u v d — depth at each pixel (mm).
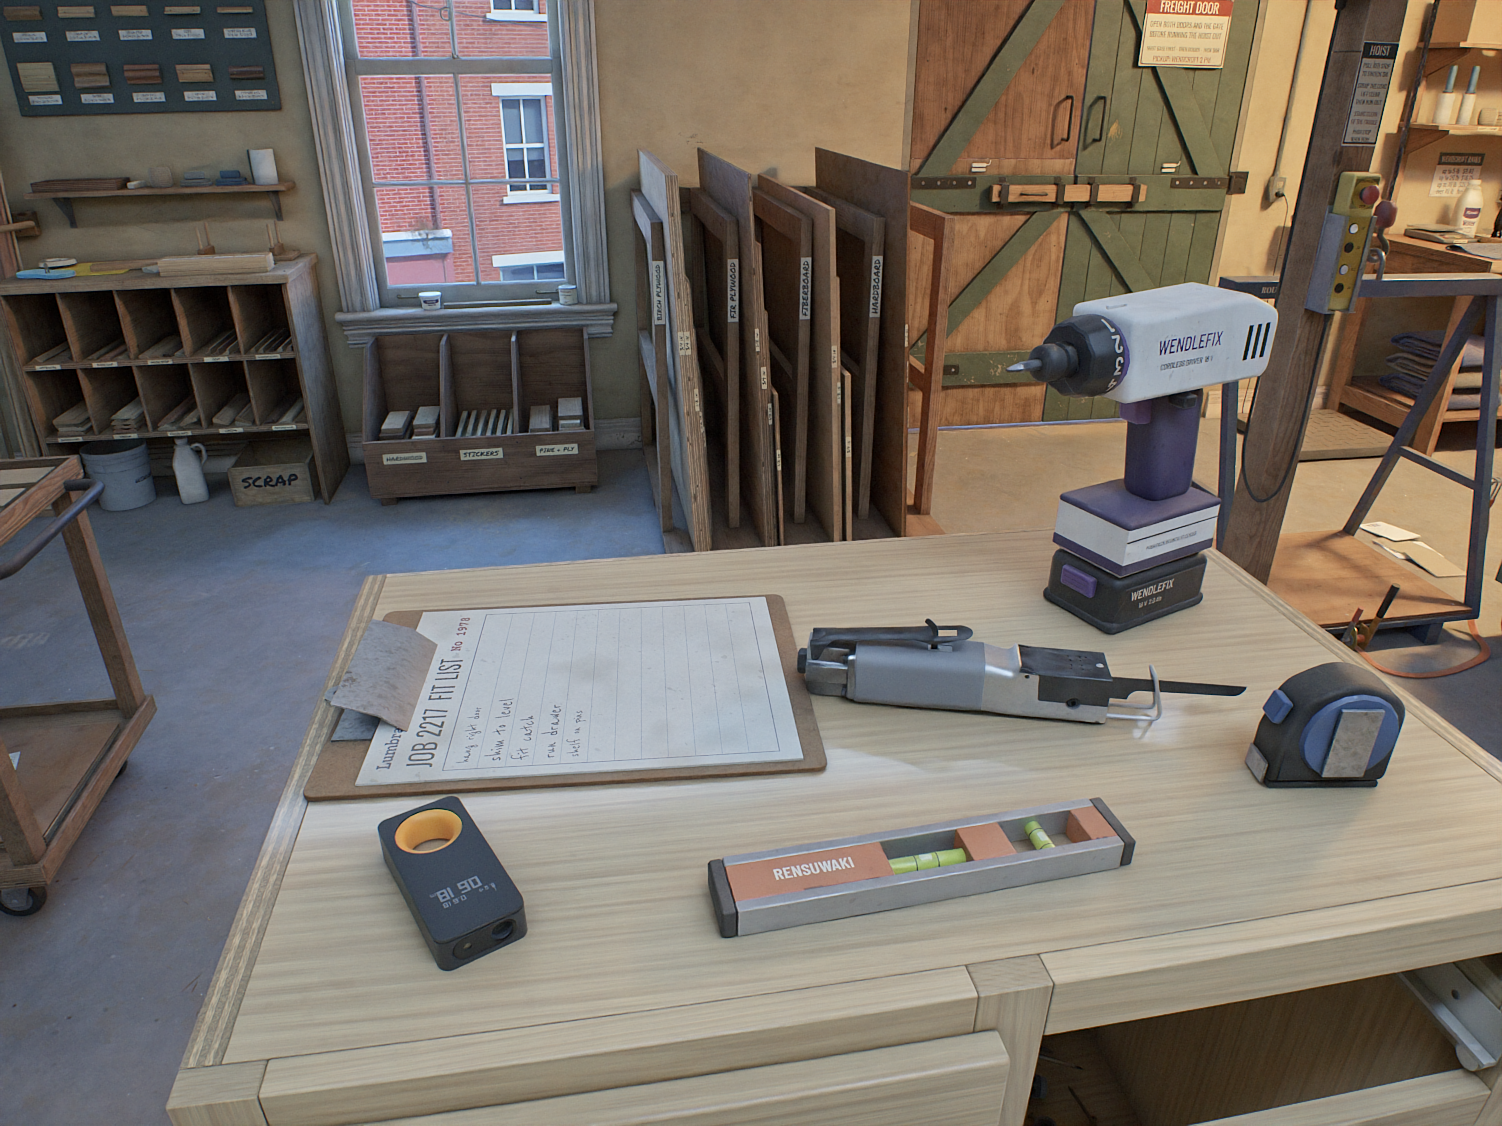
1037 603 808
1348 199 2028
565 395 4299
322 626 3026
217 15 3495
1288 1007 814
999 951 485
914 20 3925
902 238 3030
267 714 2605
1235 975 490
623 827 565
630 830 563
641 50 3804
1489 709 2644
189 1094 410
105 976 1830
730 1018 450
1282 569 3169
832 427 3223
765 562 873
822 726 654
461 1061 428
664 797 589
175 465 3806
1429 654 2903
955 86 4068
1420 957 514
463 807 548
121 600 3166
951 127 4116
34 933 1919
